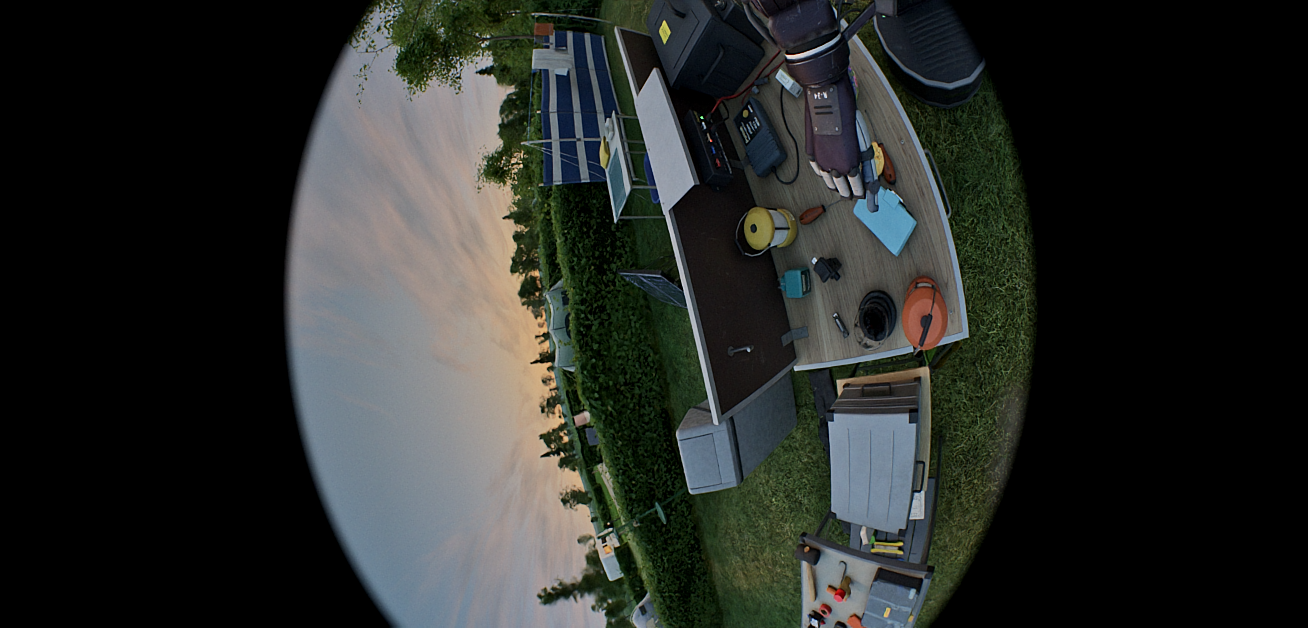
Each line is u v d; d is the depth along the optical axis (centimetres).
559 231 275.2
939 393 54.1
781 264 61.1
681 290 176.0
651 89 48.0
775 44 14.7
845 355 46.4
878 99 27.9
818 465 120.0
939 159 44.3
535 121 515.9
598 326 274.6
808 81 14.2
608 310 279.4
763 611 166.0
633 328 286.2
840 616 37.7
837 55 11.0
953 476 39.4
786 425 128.0
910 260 30.0
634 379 275.3
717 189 57.7
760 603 172.2
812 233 50.9
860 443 48.4
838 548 46.4
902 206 26.0
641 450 257.7
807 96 16.2
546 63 219.7
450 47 235.4
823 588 47.9
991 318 30.2
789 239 53.7
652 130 49.8
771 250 63.5
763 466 167.2
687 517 268.6
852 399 57.3
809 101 16.3
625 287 294.8
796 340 59.7
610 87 301.2
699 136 54.5
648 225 281.9
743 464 108.0
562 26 322.3
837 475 55.0
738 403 47.5
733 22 39.8
